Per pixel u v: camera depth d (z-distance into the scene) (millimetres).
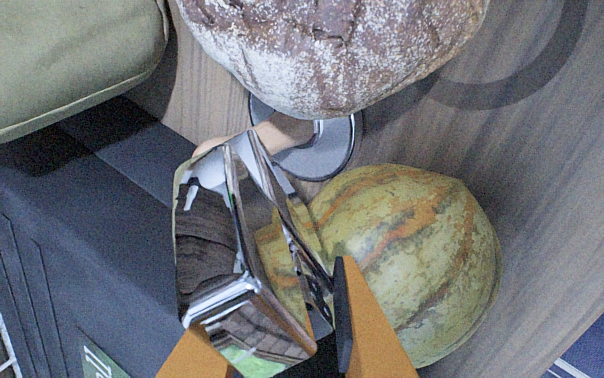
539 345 256
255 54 150
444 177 215
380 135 256
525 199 225
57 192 283
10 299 378
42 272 303
